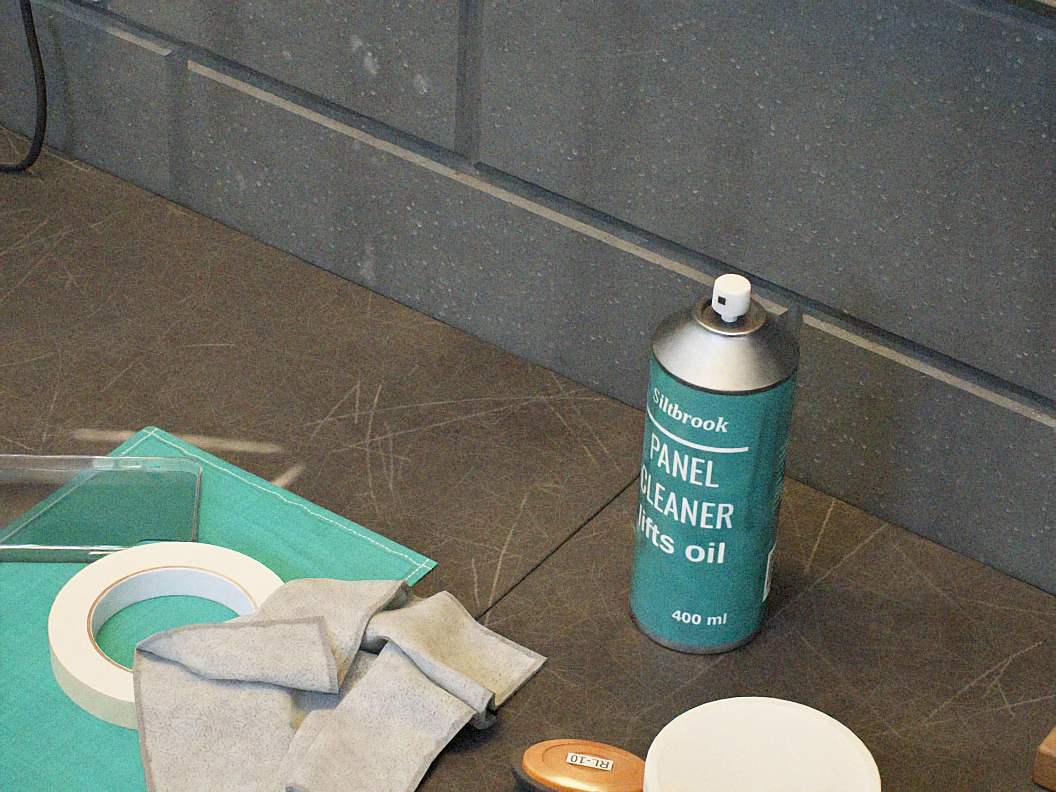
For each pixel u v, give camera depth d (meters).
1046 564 1.397
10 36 1.664
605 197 1.451
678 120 1.398
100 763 1.269
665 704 1.321
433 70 1.476
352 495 1.434
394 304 1.570
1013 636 1.371
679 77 1.384
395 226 1.549
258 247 1.609
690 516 1.302
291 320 1.553
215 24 1.555
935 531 1.429
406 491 1.439
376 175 1.538
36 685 1.308
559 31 1.415
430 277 1.552
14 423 1.468
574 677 1.333
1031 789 1.287
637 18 1.382
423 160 1.516
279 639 1.293
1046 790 1.287
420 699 1.282
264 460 1.453
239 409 1.487
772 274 1.410
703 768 1.182
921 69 1.298
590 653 1.347
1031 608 1.389
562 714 1.313
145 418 1.477
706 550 1.311
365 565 1.389
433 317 1.567
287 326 1.549
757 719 1.207
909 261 1.356
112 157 1.662
